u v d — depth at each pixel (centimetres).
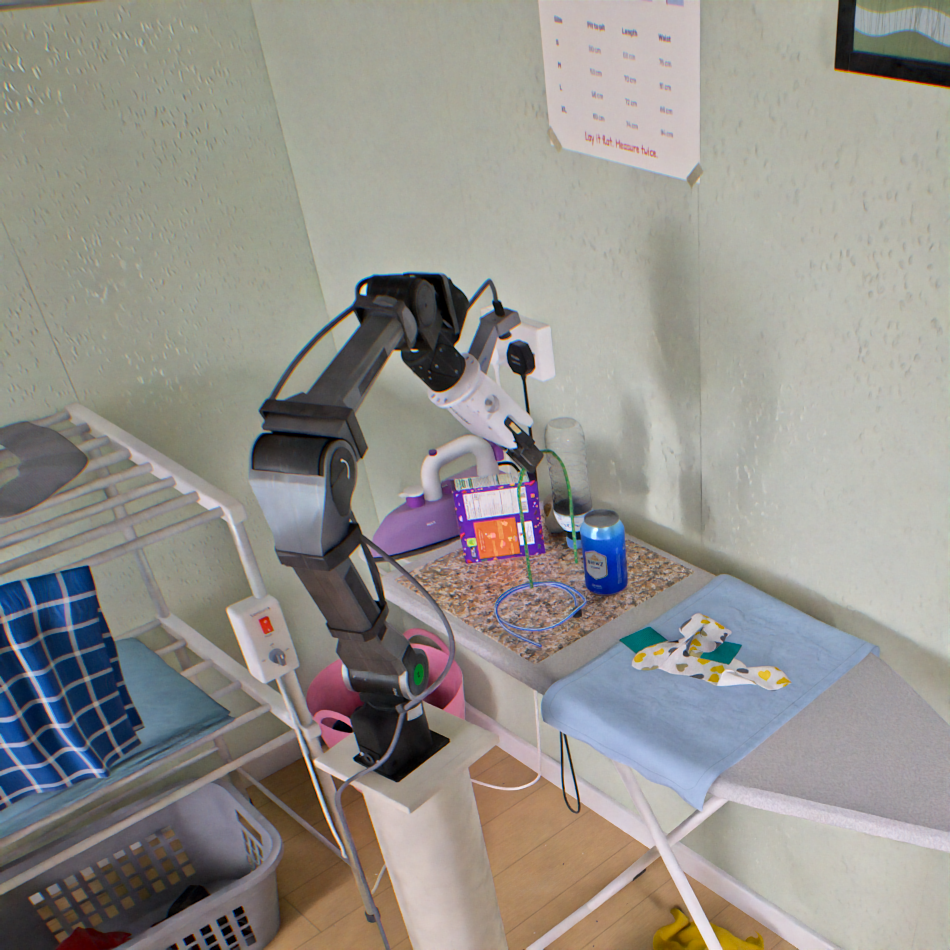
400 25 163.1
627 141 145.4
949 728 141.1
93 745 160.6
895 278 129.3
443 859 140.6
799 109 126.1
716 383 158.0
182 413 208.7
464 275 184.3
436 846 138.5
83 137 175.9
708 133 136.3
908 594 154.3
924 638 156.7
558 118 151.4
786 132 128.8
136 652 203.7
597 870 241.1
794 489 158.6
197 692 196.2
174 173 188.2
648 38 134.7
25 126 169.5
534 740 259.8
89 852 217.1
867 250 129.8
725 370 155.4
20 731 151.1
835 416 146.3
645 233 152.0
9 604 143.8
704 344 155.5
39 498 160.6
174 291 197.2
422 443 222.6
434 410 212.9
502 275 177.6
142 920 229.7
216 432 215.4
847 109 122.1
